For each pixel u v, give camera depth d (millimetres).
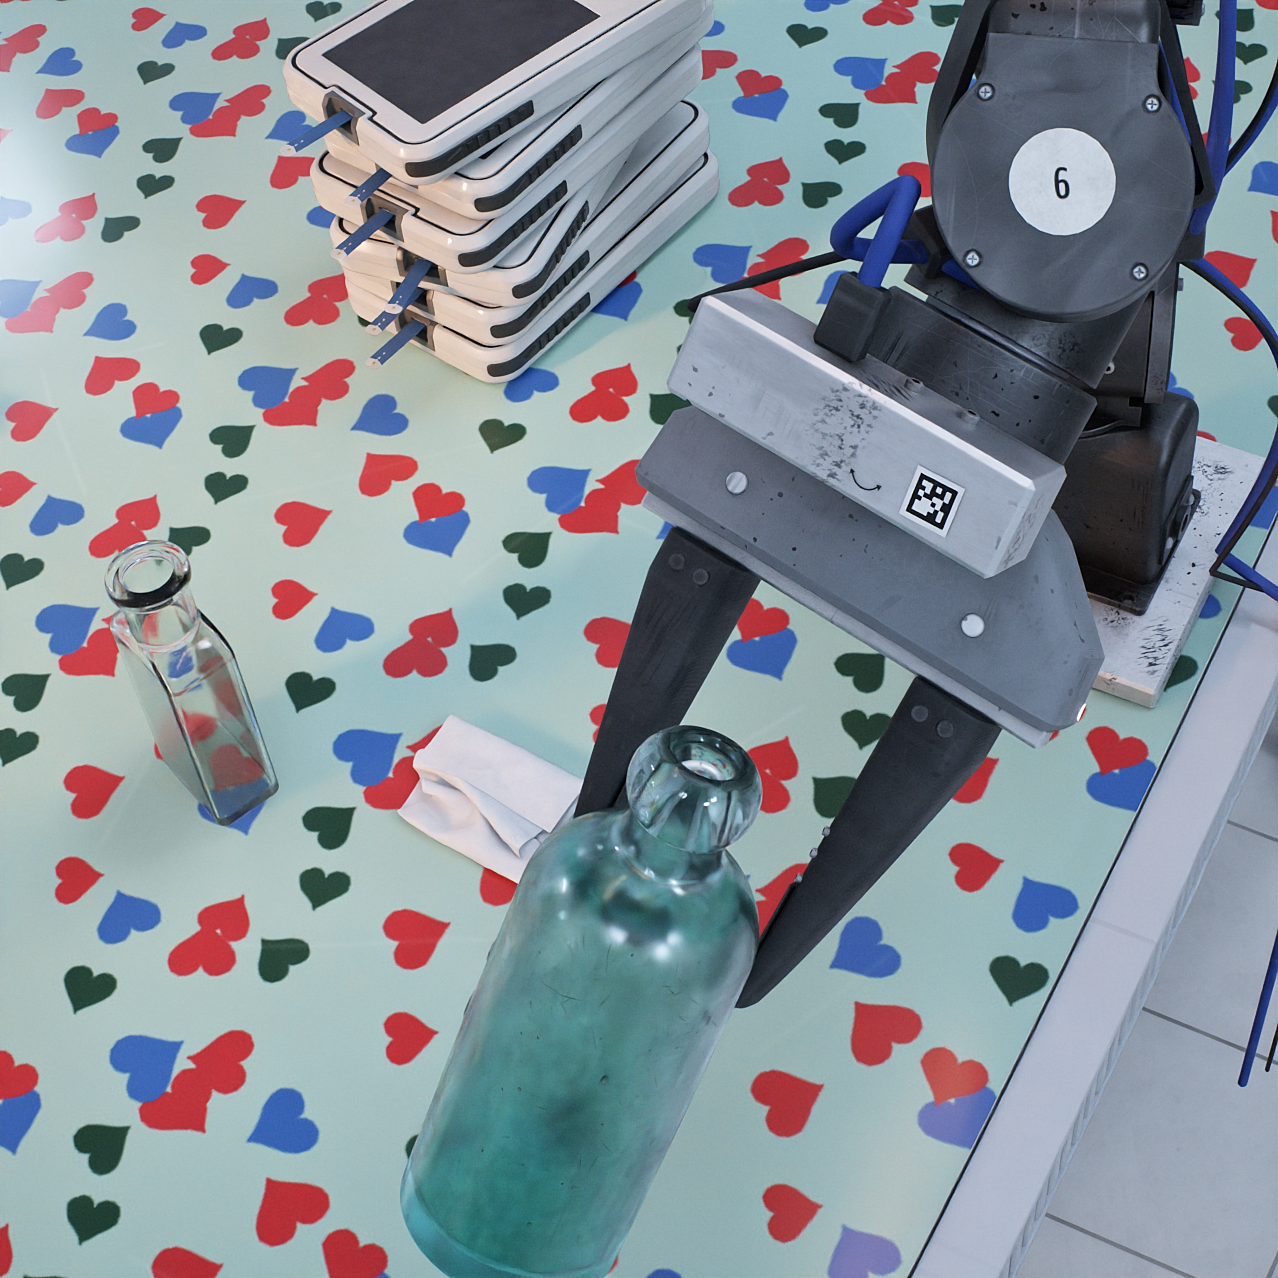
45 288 1257
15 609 1112
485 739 1024
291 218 1274
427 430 1161
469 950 970
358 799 1024
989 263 511
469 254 1096
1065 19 504
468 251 1095
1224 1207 1754
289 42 1377
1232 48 818
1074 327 566
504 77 1084
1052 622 566
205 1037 955
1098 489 1006
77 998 972
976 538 517
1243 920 1912
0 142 1344
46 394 1204
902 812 586
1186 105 531
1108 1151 1794
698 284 1210
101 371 1211
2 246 1284
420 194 1104
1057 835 979
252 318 1225
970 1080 911
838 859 592
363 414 1173
